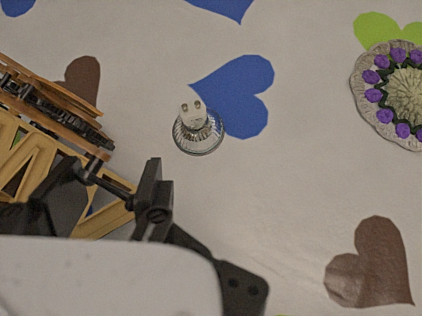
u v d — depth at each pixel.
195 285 0.062
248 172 0.243
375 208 0.225
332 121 0.250
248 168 0.244
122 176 0.251
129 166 0.253
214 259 0.098
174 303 0.058
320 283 0.212
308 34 0.279
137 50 0.290
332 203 0.229
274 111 0.257
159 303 0.057
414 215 0.220
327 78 0.263
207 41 0.286
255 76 0.270
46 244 0.069
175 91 0.272
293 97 0.260
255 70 0.272
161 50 0.288
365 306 0.204
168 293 0.060
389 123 0.245
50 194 0.112
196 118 0.213
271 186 0.237
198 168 0.247
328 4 0.289
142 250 0.070
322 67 0.267
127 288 0.060
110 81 0.282
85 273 0.062
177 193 0.242
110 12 0.310
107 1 0.316
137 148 0.258
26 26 0.316
